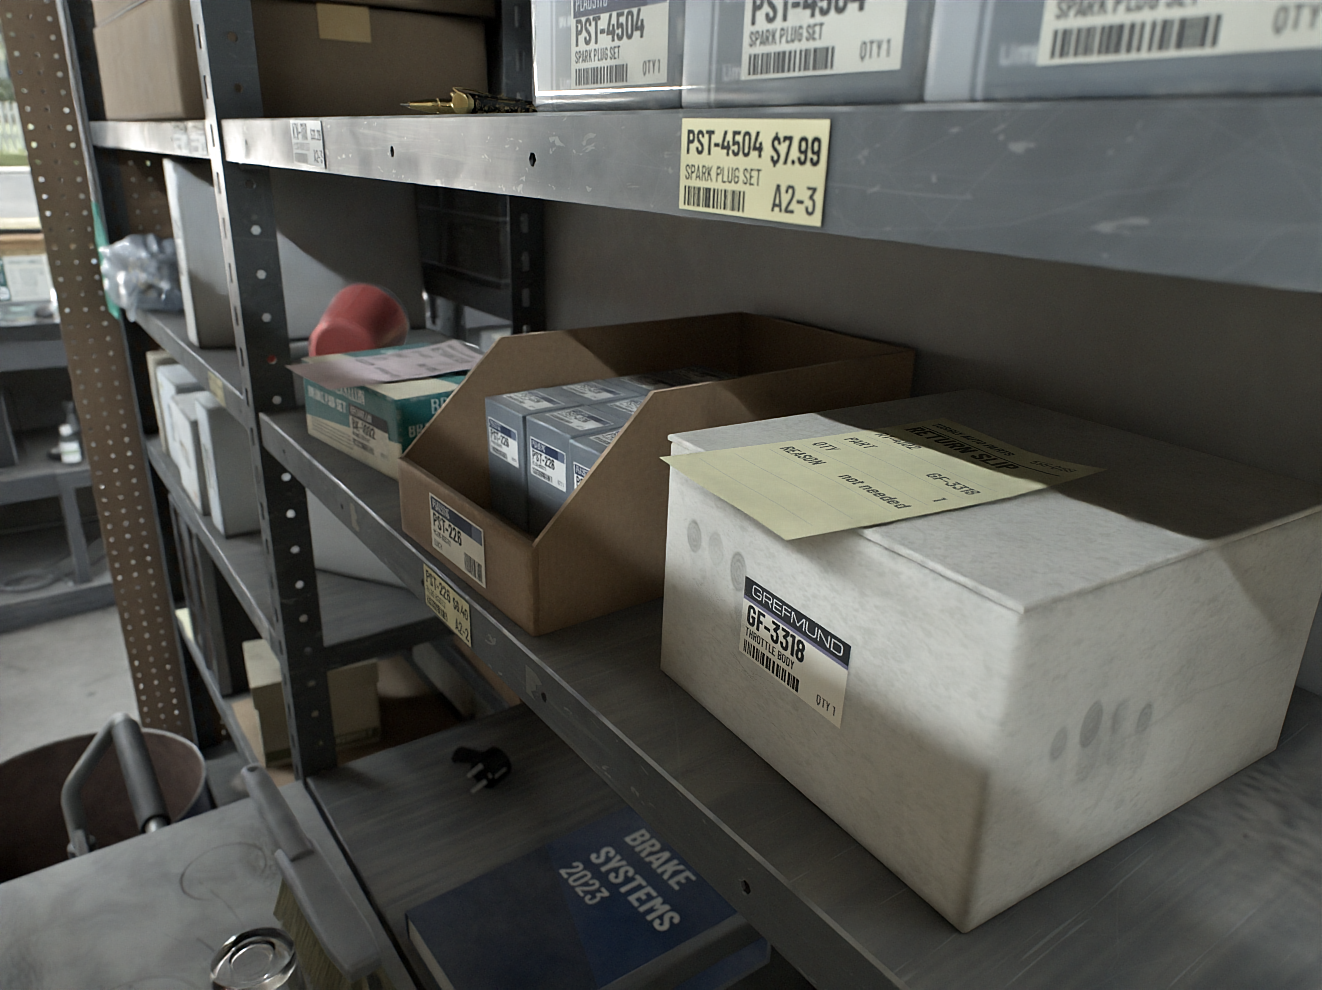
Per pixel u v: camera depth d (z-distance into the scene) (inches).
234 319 33.48
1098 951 11.76
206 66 29.91
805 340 26.43
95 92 57.09
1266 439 17.66
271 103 33.08
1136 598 11.56
